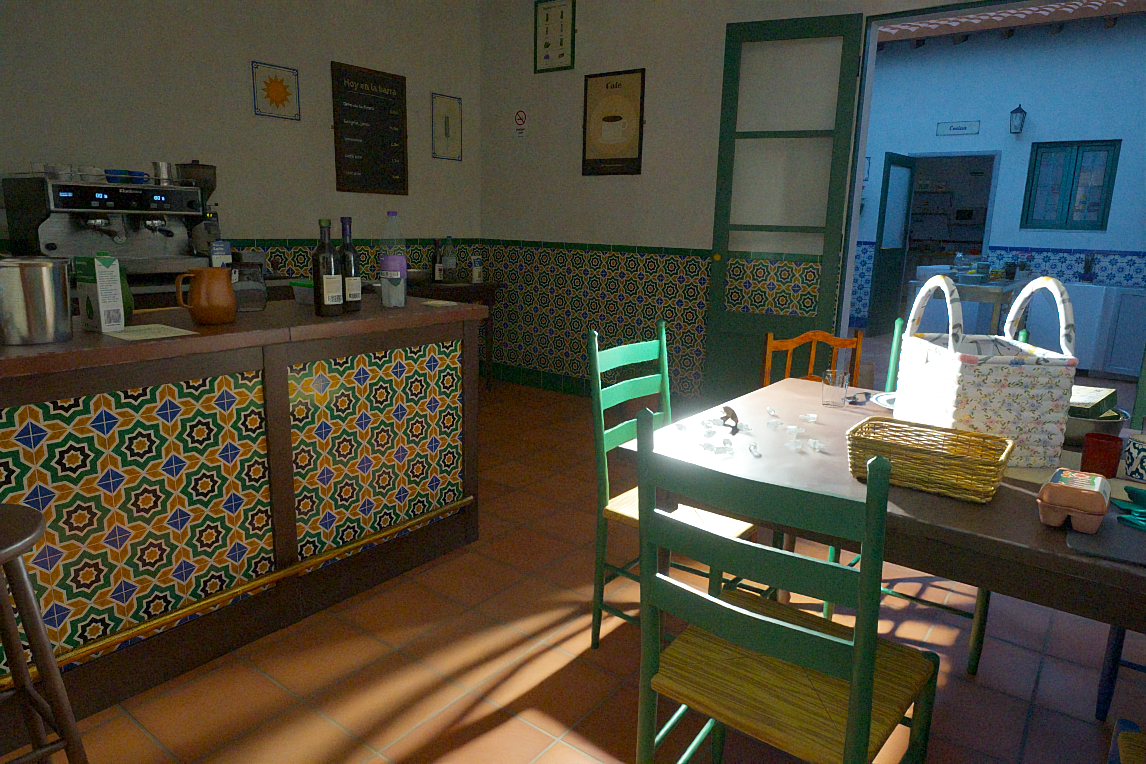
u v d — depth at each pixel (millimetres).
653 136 4603
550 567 2654
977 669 2105
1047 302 6523
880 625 2325
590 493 3387
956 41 7927
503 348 5643
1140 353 6146
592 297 5063
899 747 1779
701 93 4368
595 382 1999
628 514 2001
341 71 4466
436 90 5078
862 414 1930
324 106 4419
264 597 2150
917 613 2404
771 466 1492
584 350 5175
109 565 1805
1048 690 2017
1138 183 7465
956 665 2122
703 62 4331
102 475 1763
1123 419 1650
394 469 2491
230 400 1991
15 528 1323
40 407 1640
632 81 4624
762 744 1777
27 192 3010
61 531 1710
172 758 1679
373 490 2432
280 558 2168
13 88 3217
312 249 4484
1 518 1366
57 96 3348
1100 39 7473
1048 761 1746
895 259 8679
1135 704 1967
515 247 5414
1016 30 7884
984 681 2050
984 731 1844
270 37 4095
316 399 2206
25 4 3207
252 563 2116
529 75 5111
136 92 3602
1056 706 1950
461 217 5436
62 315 1707
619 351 2129
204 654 2026
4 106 3201
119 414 1773
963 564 1260
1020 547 1152
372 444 2400
